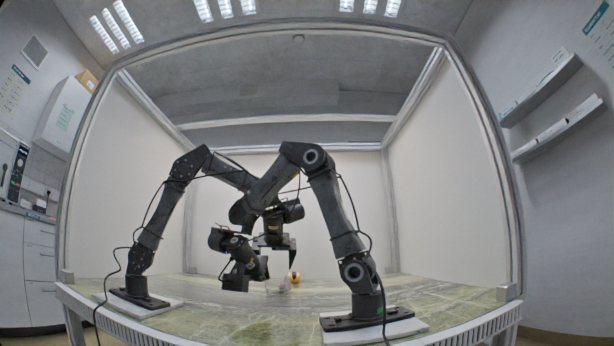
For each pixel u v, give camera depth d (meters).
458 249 0.595
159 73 1.897
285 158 0.532
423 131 0.845
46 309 0.400
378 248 1.156
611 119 0.281
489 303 0.313
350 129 2.357
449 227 0.662
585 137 0.489
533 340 0.600
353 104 2.471
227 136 2.302
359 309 0.363
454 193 0.641
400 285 0.731
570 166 0.620
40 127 0.719
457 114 0.596
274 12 1.466
